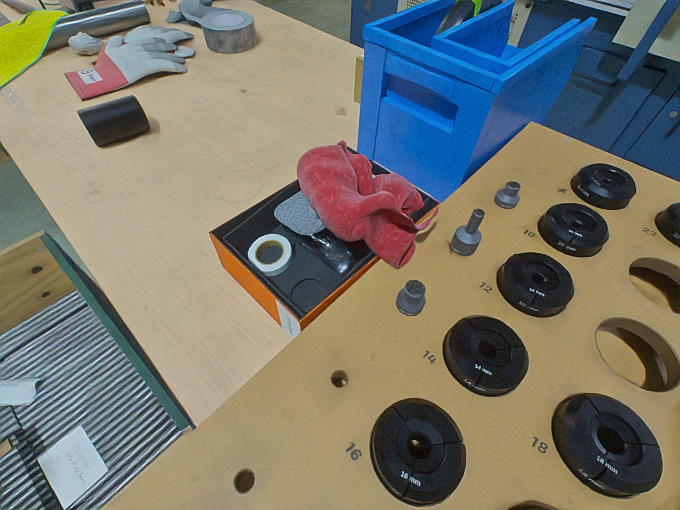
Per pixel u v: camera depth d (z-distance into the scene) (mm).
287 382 302
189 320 411
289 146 621
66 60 806
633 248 402
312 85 756
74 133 633
